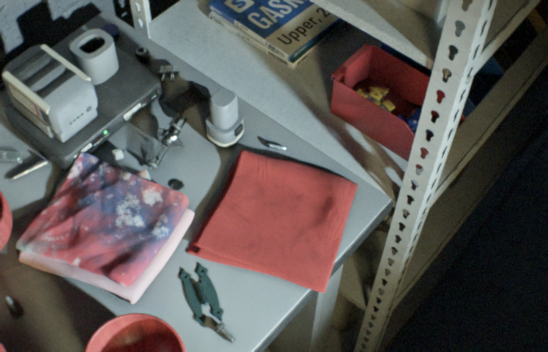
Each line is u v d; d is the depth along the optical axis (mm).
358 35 1295
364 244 1482
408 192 1044
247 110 1094
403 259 1176
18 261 936
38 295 908
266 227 968
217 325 877
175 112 1085
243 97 1204
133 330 847
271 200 993
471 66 826
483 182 1577
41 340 872
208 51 1265
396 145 1124
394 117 1083
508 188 2022
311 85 1222
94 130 1024
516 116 1691
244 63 1249
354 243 966
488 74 1222
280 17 1278
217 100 992
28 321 886
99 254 915
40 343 869
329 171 1031
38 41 1205
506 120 1683
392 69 1176
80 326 885
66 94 954
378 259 1462
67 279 923
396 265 1204
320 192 997
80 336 877
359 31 1301
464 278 1937
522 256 1978
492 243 2002
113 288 896
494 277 1939
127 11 1352
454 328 1851
